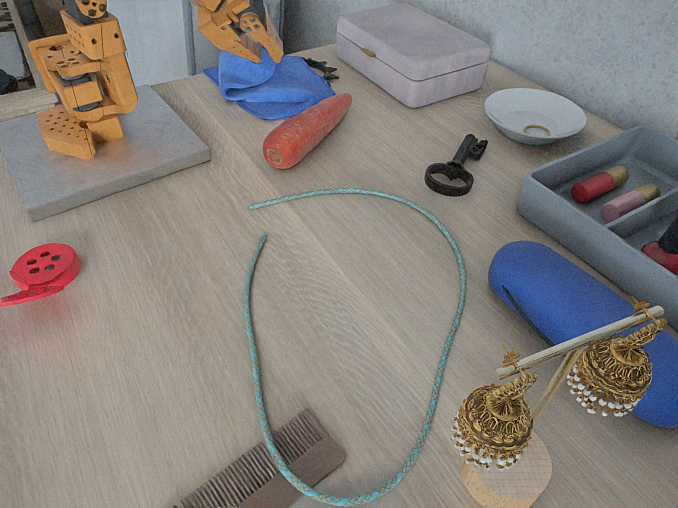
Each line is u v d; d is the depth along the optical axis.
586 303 0.317
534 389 0.317
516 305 0.334
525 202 0.429
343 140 0.527
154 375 0.320
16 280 0.358
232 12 0.504
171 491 0.269
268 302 0.365
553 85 0.632
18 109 1.167
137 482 0.272
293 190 0.463
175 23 0.990
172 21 1.006
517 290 0.337
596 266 0.388
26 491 0.267
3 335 0.340
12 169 0.453
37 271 0.383
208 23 0.510
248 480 0.270
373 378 0.321
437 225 0.428
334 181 0.474
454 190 0.445
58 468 0.276
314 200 0.452
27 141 0.487
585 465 0.282
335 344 0.339
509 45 0.669
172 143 0.489
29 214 0.417
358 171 0.486
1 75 1.221
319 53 0.688
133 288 0.373
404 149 0.516
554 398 0.313
